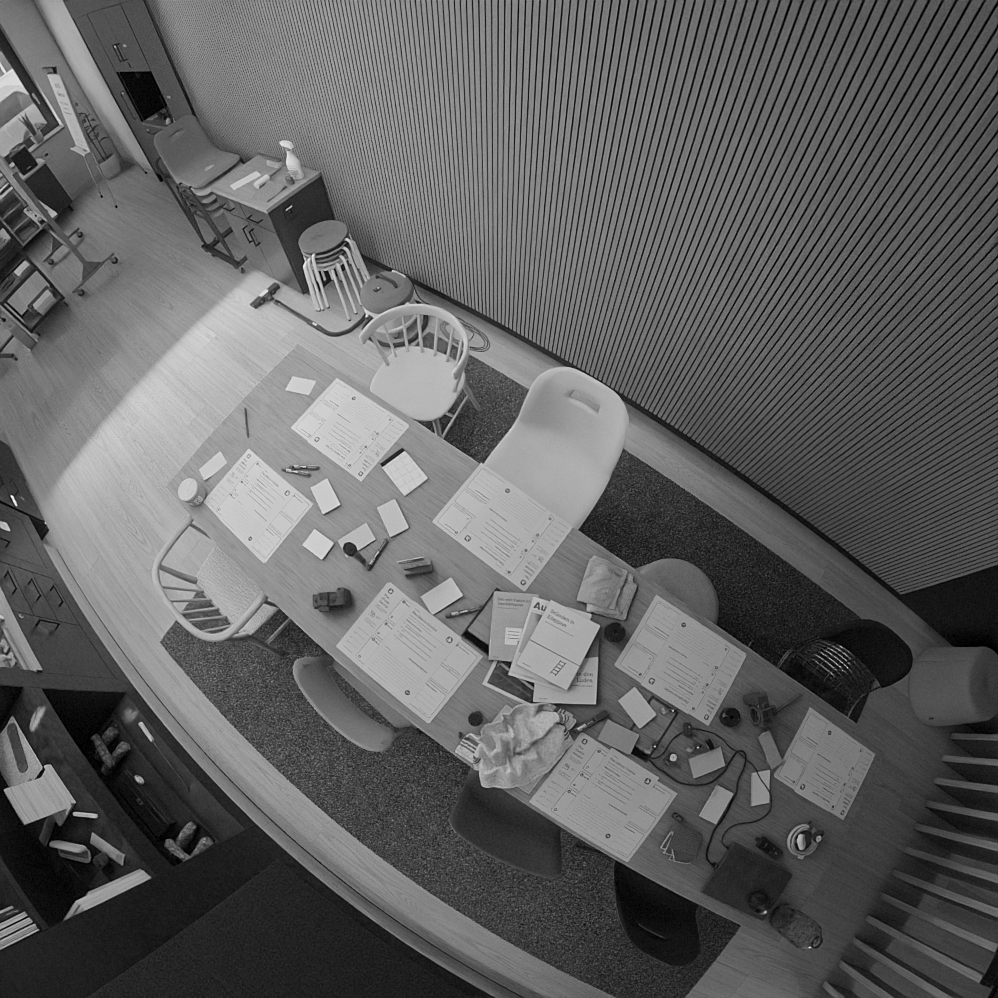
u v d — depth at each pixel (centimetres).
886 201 94.2
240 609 190.2
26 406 288.2
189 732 209.6
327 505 175.8
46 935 54.2
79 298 331.6
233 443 186.9
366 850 192.2
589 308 219.5
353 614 162.4
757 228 132.1
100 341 308.6
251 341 299.9
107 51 224.3
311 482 180.3
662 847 131.5
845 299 128.4
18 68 249.5
